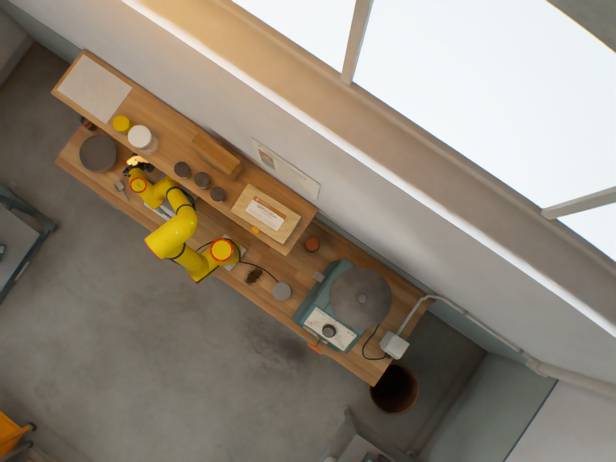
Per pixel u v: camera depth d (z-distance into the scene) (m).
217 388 3.590
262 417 3.573
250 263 2.908
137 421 3.576
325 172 1.695
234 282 2.908
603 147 0.875
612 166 0.907
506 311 1.900
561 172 1.053
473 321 2.507
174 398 3.587
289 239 2.483
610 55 0.665
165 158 2.517
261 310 3.629
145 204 2.924
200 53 1.357
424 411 3.569
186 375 3.598
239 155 2.516
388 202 1.529
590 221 1.163
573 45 0.702
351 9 1.001
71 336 3.624
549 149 1.003
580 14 0.375
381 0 0.911
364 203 1.749
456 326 3.404
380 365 2.867
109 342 3.619
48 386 3.597
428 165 1.322
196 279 2.698
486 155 1.207
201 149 2.347
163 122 2.531
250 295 2.902
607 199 0.988
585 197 1.062
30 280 3.656
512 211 1.312
